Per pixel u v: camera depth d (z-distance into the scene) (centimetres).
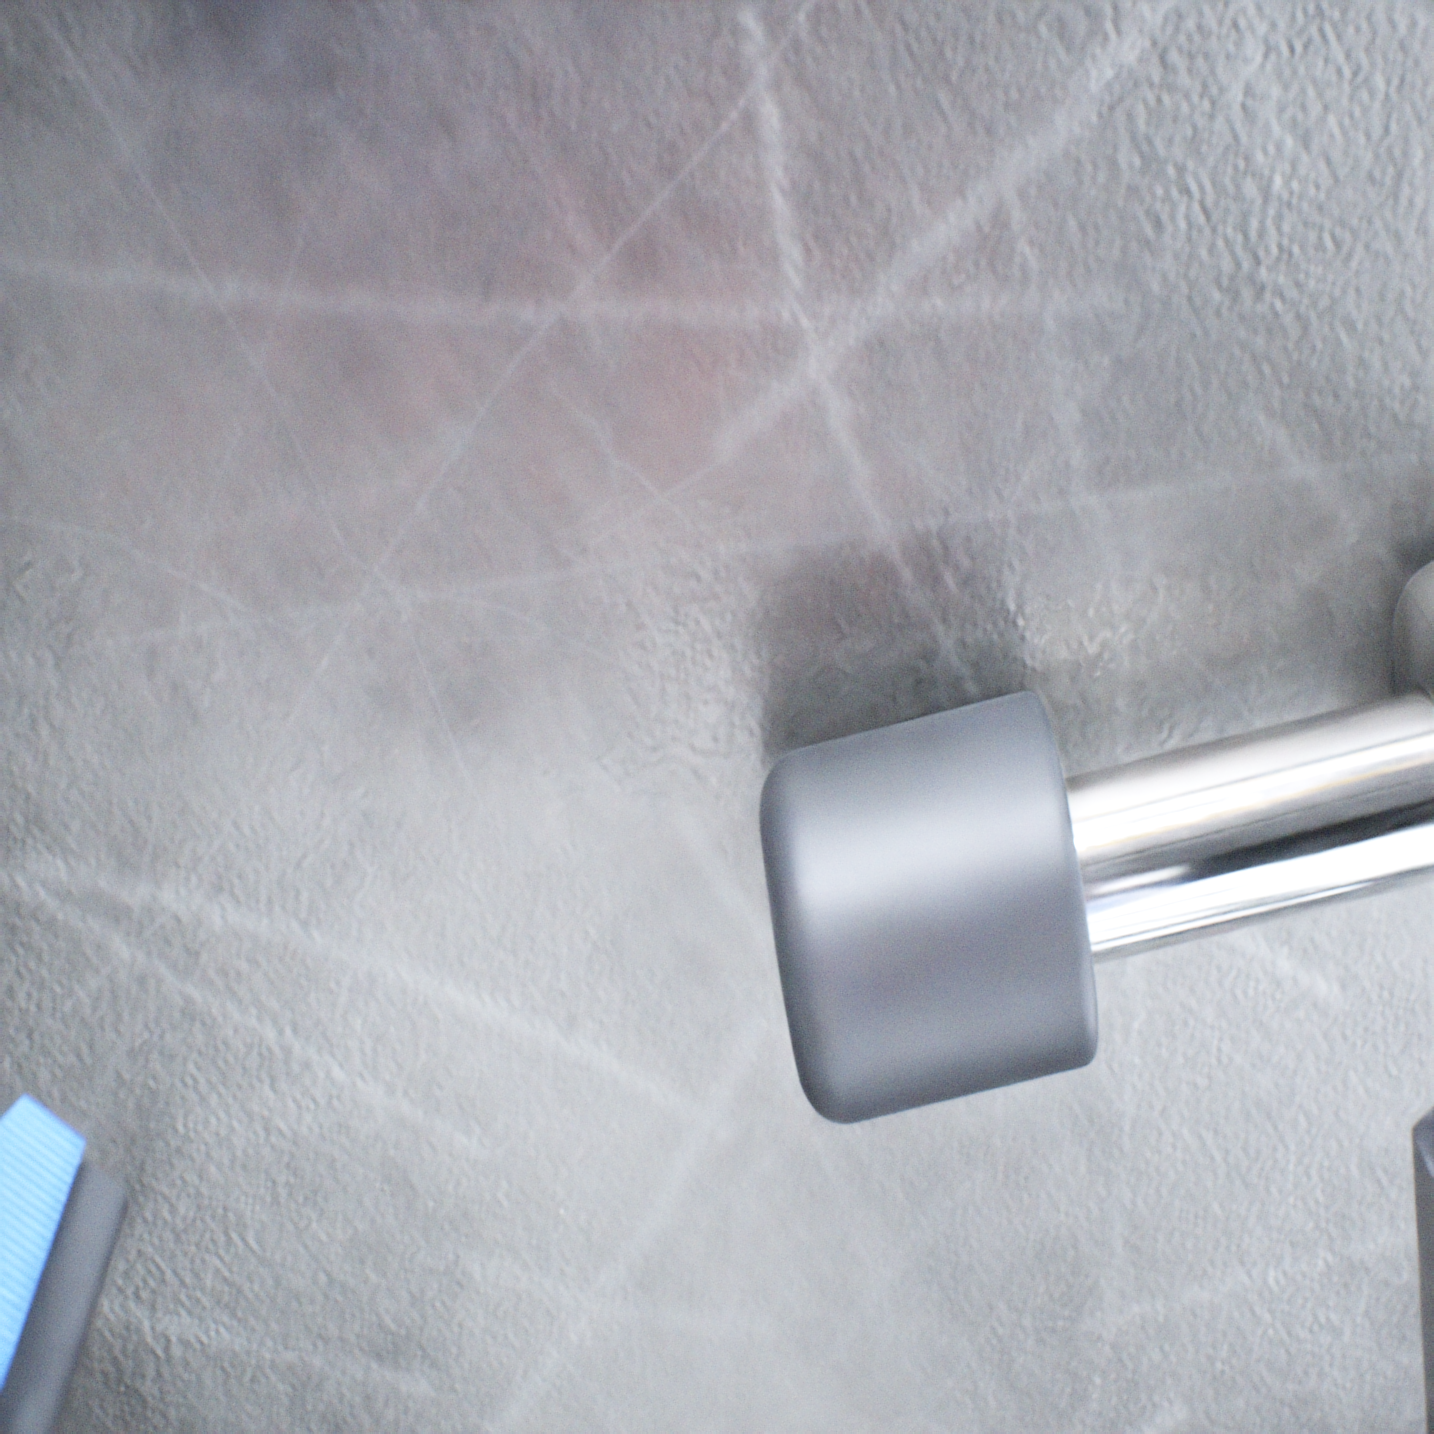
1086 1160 12.9
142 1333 13.1
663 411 11.2
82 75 10.4
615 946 12.3
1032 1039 10.7
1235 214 10.9
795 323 11.0
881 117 10.6
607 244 10.8
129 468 11.2
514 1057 12.5
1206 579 11.6
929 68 10.6
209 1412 13.4
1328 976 12.5
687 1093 12.7
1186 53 10.6
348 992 12.3
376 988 12.3
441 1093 12.6
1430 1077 12.8
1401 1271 13.3
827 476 11.3
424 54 10.5
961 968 10.5
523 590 11.5
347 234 10.8
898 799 10.7
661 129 10.6
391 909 12.1
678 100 10.6
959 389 11.2
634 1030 12.5
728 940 12.3
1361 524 11.5
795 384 11.1
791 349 11.1
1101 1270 13.2
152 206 10.7
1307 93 10.7
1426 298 11.1
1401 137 10.8
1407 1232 13.2
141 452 11.1
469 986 12.3
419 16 10.4
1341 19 10.6
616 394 11.1
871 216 10.8
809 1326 13.3
